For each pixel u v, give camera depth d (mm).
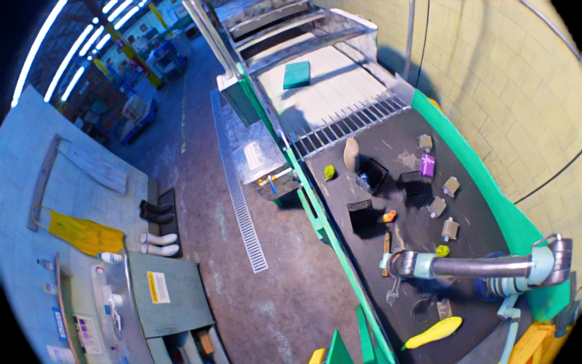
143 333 701
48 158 659
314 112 919
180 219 2013
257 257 1623
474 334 330
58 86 3274
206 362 1138
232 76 629
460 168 586
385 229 593
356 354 1093
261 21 1026
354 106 886
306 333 1267
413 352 392
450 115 1384
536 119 478
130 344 641
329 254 1492
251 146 1275
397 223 589
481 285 374
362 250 588
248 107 730
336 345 291
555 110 277
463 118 1233
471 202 528
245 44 982
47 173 637
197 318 1237
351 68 997
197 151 2368
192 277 1487
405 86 735
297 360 1173
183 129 2689
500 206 440
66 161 908
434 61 1203
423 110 706
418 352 386
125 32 5853
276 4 1038
